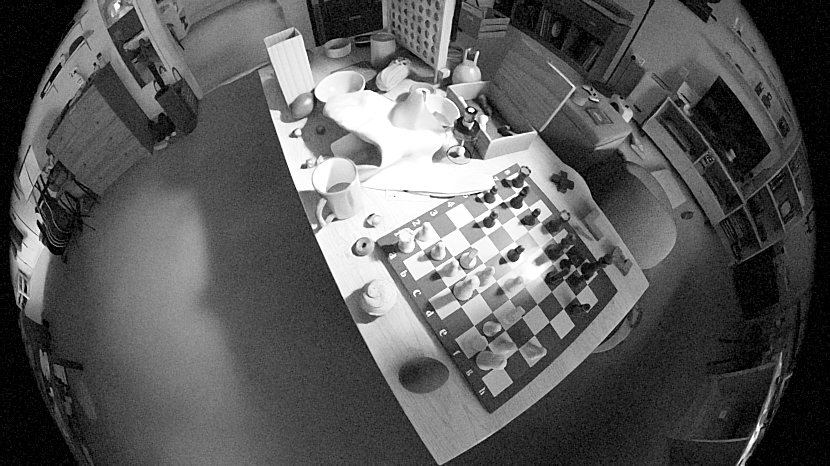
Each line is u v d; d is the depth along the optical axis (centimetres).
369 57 74.4
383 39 64.2
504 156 58.8
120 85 106.3
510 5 232.9
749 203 104.4
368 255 48.1
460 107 58.2
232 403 93.8
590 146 128.2
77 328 88.9
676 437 76.9
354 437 93.3
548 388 39.2
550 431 94.5
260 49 210.0
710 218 136.0
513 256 46.2
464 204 51.5
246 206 135.2
